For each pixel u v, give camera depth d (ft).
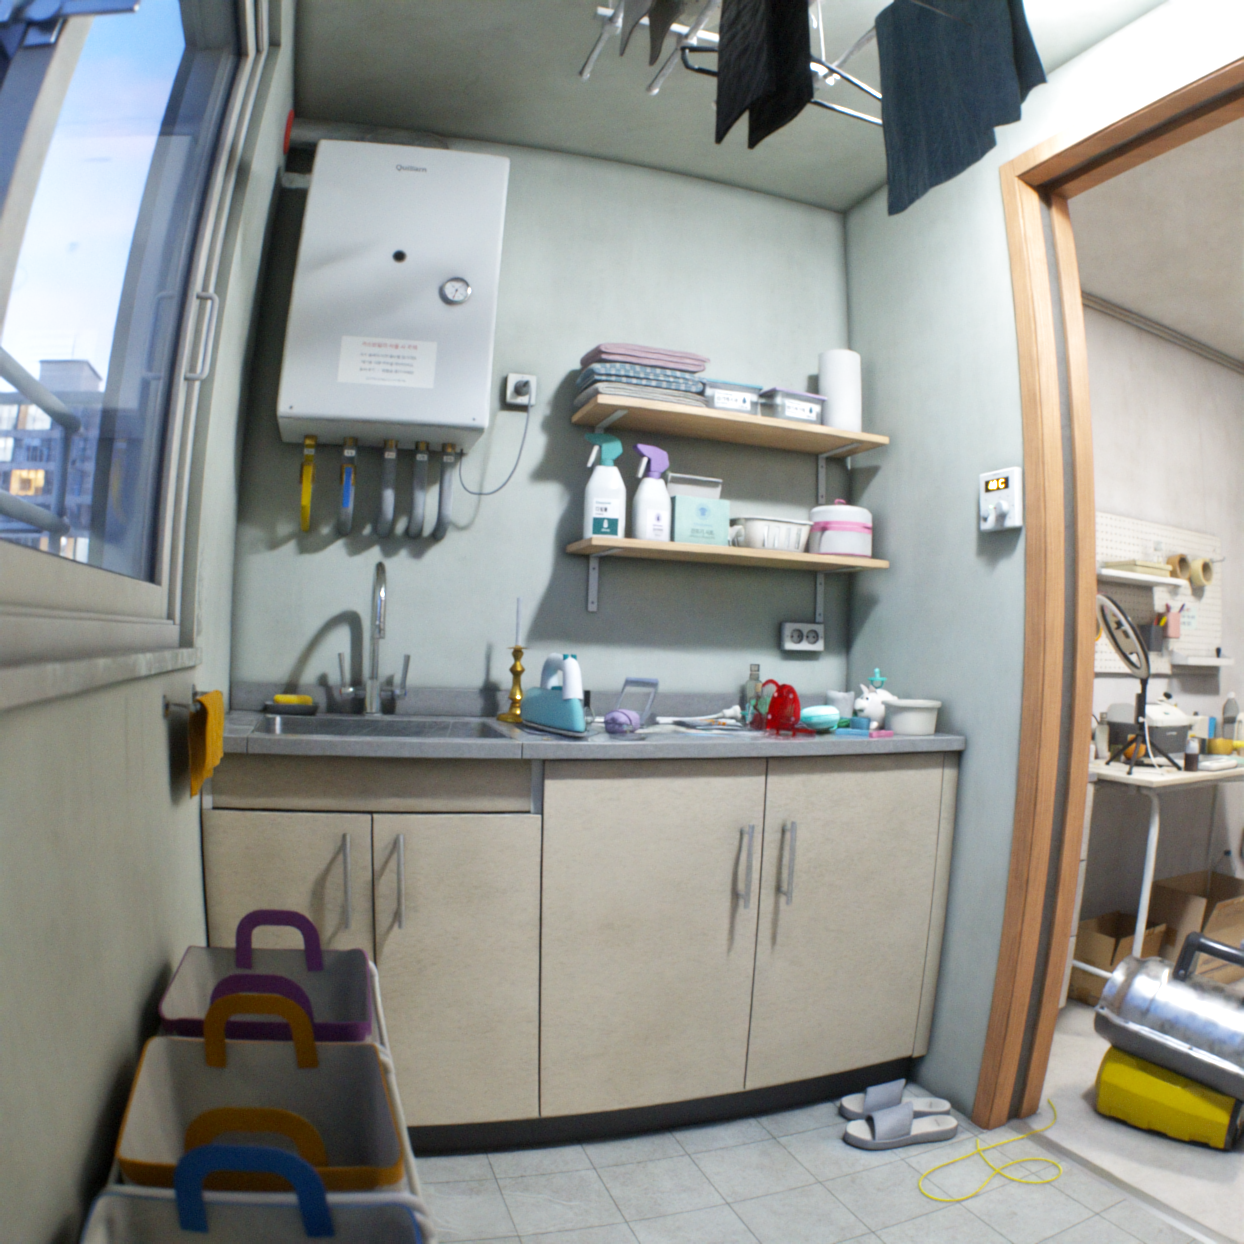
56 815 2.003
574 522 7.013
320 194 5.538
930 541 6.688
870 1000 6.044
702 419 6.692
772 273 7.575
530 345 6.884
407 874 5.010
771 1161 5.267
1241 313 8.356
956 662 6.350
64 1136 1.684
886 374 7.248
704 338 7.361
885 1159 5.197
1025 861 5.448
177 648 4.052
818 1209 4.644
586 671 7.052
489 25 5.065
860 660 7.596
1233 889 8.033
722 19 3.423
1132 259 7.712
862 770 5.975
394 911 4.983
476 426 5.947
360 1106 2.743
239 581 6.194
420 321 5.798
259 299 6.029
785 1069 5.828
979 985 5.788
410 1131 5.174
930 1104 5.766
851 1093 6.236
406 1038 4.993
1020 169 5.397
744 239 7.487
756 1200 4.785
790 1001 5.826
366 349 5.683
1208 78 3.678
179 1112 2.516
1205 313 8.621
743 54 3.208
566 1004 5.317
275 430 6.261
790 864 5.648
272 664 6.280
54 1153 1.581
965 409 6.255
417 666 6.632
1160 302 8.620
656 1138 5.601
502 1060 5.184
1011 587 5.790
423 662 6.646
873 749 5.921
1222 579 9.735
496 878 5.179
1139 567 8.354
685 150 6.845
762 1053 5.765
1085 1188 4.463
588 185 7.020
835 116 6.091
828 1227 4.436
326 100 5.878
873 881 6.022
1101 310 8.960
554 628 6.968
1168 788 6.677
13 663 1.793
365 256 5.661
